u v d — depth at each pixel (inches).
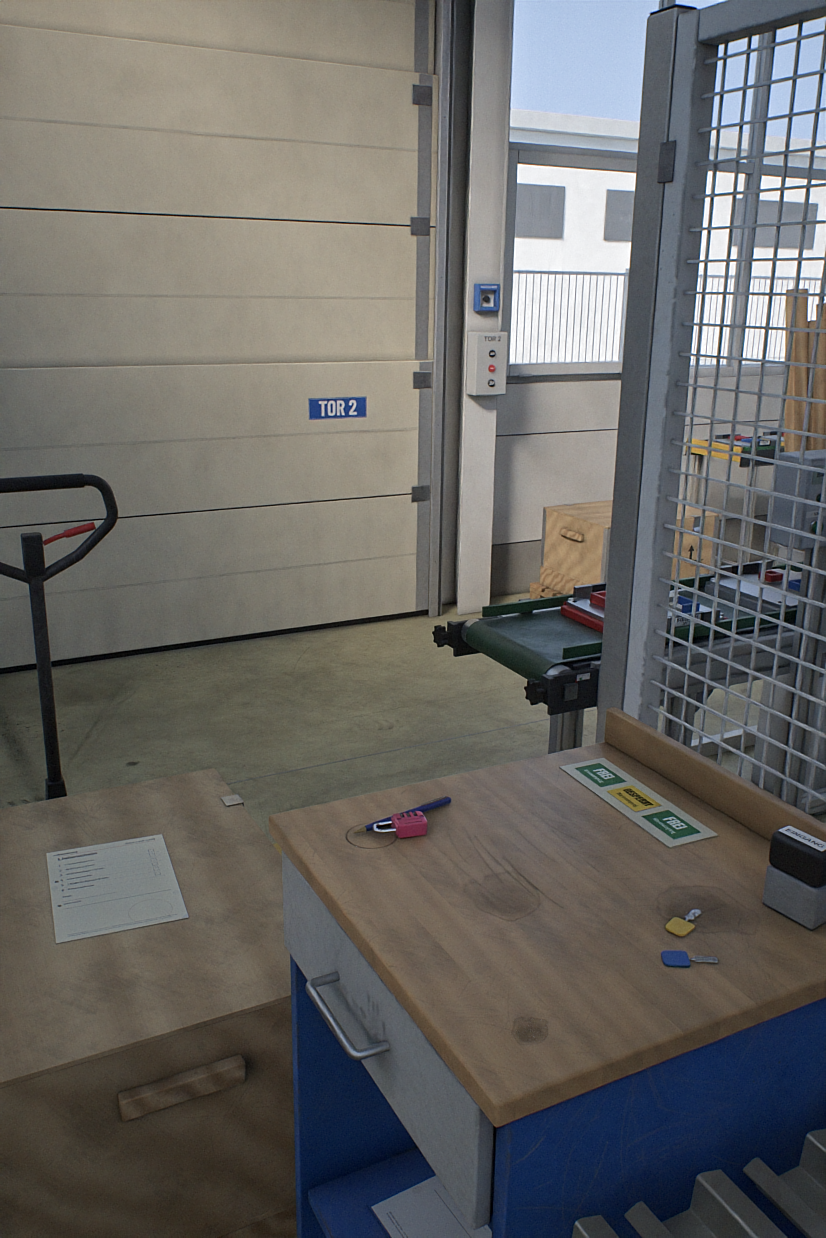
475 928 40.75
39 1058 56.25
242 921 68.64
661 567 60.38
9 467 173.11
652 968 38.50
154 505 185.91
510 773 53.84
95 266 172.65
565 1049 34.33
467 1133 34.44
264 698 173.43
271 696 174.32
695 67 52.43
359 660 191.75
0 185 163.19
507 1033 35.03
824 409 134.65
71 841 78.15
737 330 246.22
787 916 41.68
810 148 47.56
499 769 54.27
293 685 179.26
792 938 40.42
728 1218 32.48
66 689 175.96
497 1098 32.21
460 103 197.71
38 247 168.00
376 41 185.63
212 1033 59.79
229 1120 62.03
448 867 45.01
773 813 47.03
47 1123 56.46
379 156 189.48
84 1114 57.37
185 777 88.57
